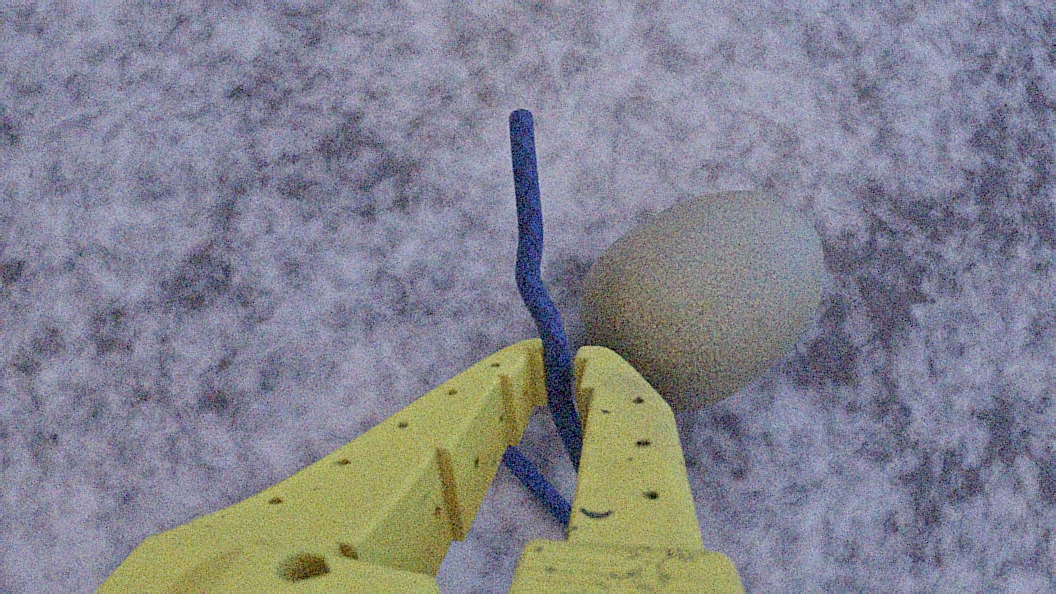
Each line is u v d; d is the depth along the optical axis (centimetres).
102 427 14.6
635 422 9.1
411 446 8.9
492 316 15.8
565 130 16.5
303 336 15.3
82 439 14.5
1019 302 17.2
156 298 15.1
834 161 17.1
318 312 15.4
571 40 16.8
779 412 16.2
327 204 15.7
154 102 15.6
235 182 15.6
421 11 16.6
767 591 15.6
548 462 15.5
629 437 8.8
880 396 16.5
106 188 15.3
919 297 16.9
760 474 15.9
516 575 5.4
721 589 5.1
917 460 16.4
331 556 5.6
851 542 15.9
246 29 16.1
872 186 17.2
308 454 15.0
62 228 15.0
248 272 15.4
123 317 14.9
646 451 8.5
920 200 17.3
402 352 15.5
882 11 17.9
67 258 15.0
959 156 17.5
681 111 16.9
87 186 15.2
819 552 15.8
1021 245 17.4
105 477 14.5
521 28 16.8
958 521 16.3
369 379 15.3
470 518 9.7
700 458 15.8
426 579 5.4
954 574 16.1
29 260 14.9
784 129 17.1
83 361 14.7
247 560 5.5
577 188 16.4
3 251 14.8
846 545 15.9
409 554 8.3
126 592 6.0
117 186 15.3
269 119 15.8
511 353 11.2
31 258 14.9
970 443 16.6
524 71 16.6
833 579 15.8
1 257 14.8
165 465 14.6
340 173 15.8
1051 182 17.8
